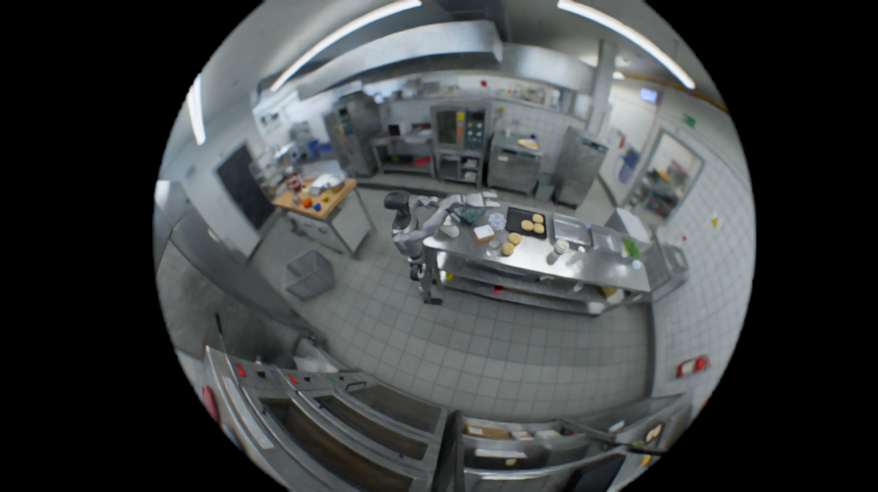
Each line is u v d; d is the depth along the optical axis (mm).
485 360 1355
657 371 579
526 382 1168
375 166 3354
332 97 3044
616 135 2332
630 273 897
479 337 1505
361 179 3391
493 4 518
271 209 2524
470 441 527
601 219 2484
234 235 1547
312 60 1415
